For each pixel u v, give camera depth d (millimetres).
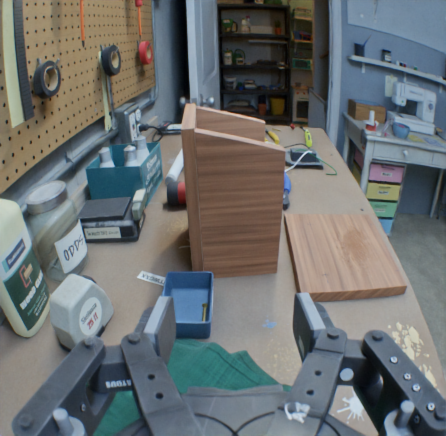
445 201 2185
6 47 307
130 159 589
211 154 351
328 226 506
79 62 534
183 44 1506
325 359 87
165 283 389
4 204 294
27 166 416
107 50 593
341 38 1740
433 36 1524
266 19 4007
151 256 484
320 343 104
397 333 325
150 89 1065
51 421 66
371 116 1524
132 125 768
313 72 2864
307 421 61
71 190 602
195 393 86
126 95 804
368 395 95
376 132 1538
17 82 355
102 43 617
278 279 431
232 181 369
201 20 1249
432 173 2090
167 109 1309
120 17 684
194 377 288
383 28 1617
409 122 1688
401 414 63
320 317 124
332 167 724
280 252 482
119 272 453
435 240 1959
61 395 76
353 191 646
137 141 636
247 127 462
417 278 1650
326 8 2448
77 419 76
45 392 76
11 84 342
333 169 724
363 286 382
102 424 231
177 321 336
